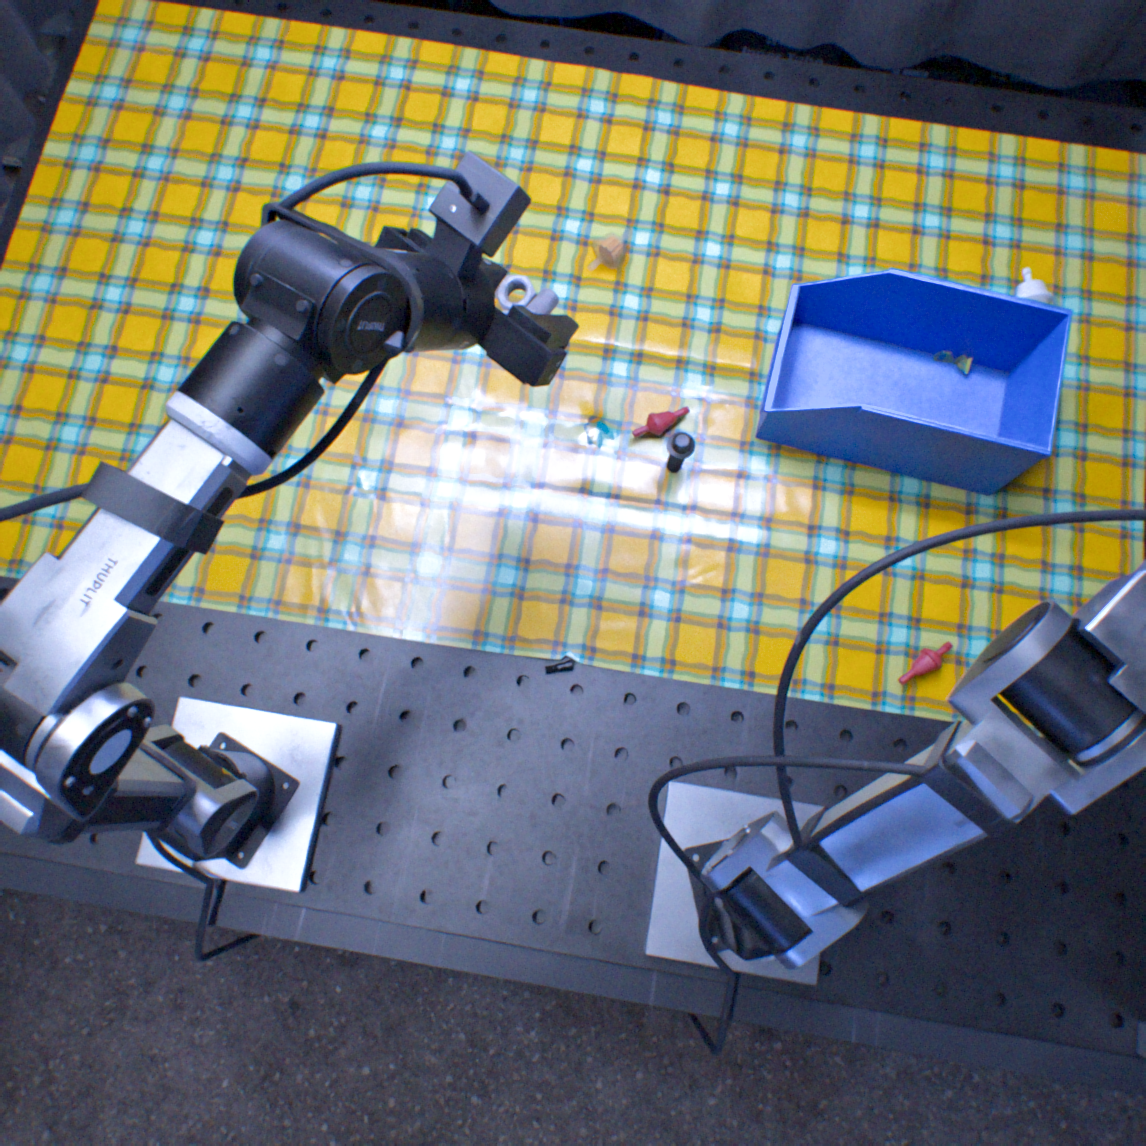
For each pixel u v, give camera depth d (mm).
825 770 885
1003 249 1018
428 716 897
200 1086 1510
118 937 1564
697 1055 1521
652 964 843
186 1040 1526
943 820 562
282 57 1079
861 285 903
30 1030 1530
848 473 956
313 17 1094
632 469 956
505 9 1094
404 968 1553
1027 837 870
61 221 1027
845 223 1026
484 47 1084
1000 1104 1504
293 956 1557
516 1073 1515
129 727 481
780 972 827
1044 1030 830
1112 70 1058
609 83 1070
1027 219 1028
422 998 1542
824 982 840
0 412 972
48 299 1003
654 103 1064
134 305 1001
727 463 959
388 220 1027
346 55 1080
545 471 956
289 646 913
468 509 945
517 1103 1504
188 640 915
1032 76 1066
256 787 811
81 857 865
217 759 763
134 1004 1539
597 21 1477
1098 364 986
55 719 453
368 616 920
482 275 594
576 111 1060
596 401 975
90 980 1548
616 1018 1535
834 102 1066
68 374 982
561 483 952
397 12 1095
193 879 861
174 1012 1536
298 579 929
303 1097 1506
